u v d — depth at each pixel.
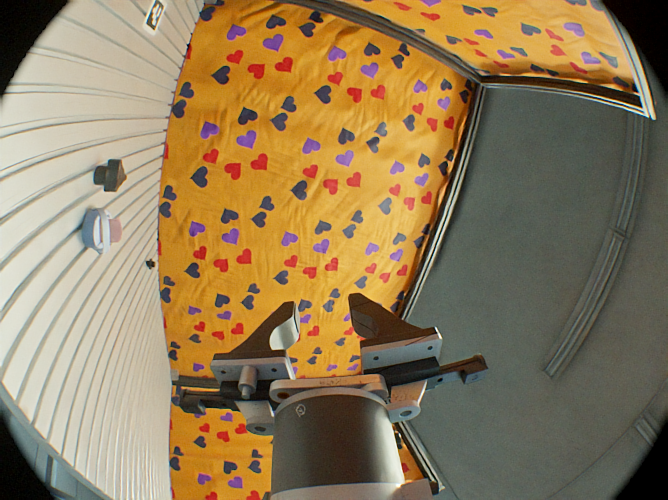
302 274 1.039
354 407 0.102
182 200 0.782
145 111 0.445
